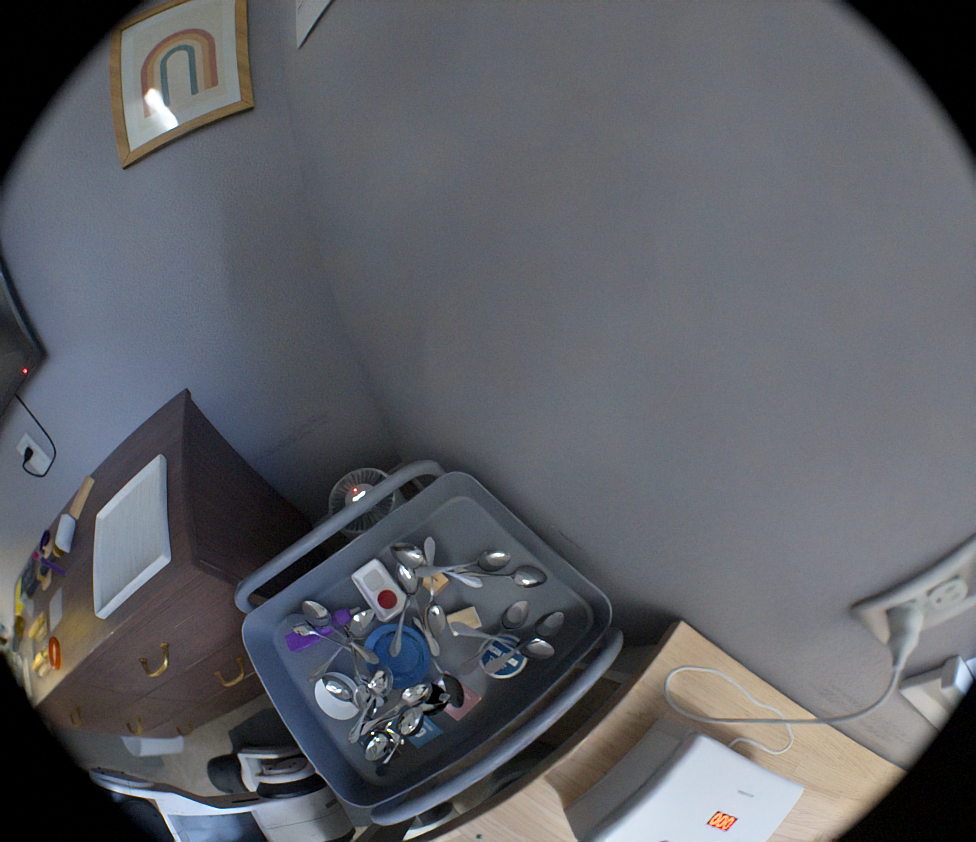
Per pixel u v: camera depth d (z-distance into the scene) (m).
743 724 0.142
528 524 0.469
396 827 0.165
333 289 0.631
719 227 0.092
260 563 0.427
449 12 0.076
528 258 0.186
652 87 0.067
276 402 0.687
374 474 0.870
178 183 0.244
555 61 0.082
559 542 0.414
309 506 0.957
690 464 0.174
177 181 0.240
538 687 0.271
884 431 0.061
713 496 0.169
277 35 0.152
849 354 0.069
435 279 0.285
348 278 0.499
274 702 0.197
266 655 0.263
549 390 0.250
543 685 0.264
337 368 0.779
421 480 1.073
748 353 0.112
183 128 0.171
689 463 0.174
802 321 0.083
